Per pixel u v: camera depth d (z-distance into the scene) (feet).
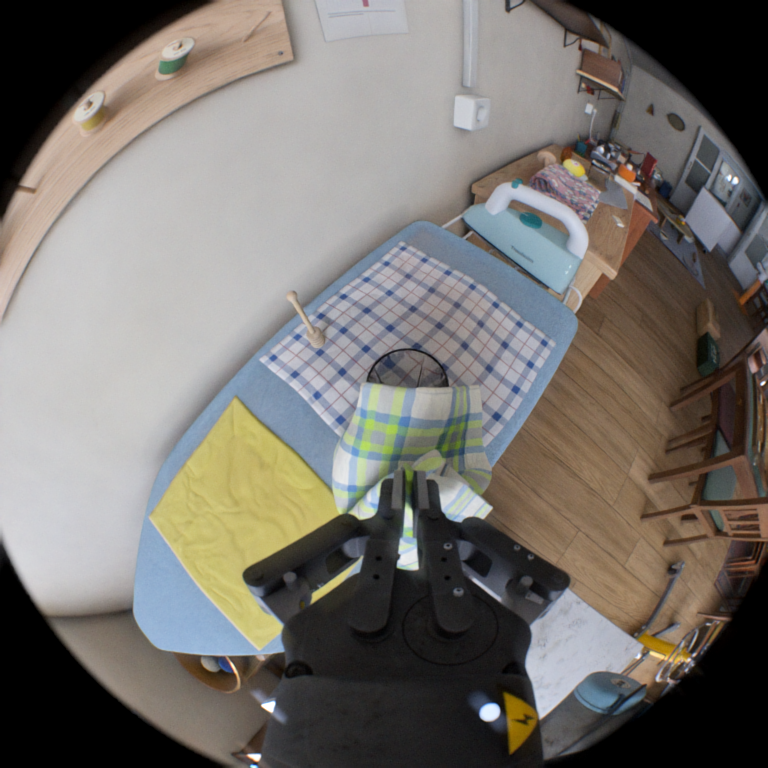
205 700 0.927
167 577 0.858
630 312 4.457
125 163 0.339
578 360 4.140
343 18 0.314
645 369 3.970
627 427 3.628
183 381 1.124
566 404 3.887
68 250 0.335
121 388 0.811
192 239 0.759
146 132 0.317
